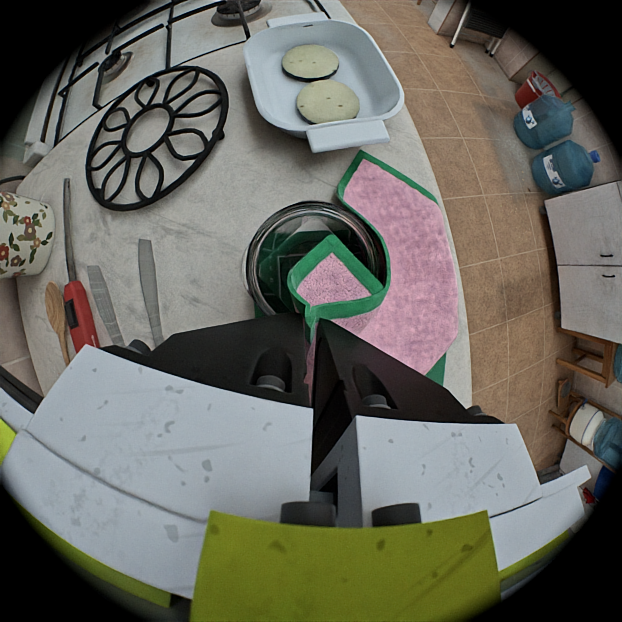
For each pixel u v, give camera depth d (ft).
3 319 0.675
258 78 0.575
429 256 0.685
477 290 3.635
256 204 0.716
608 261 1.955
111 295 0.758
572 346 3.713
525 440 3.996
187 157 0.653
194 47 0.762
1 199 0.401
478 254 3.563
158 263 0.742
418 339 0.689
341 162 0.696
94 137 0.638
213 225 0.726
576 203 2.317
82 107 0.793
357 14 2.918
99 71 0.642
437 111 3.257
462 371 0.767
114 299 0.759
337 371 0.194
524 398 3.863
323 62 0.605
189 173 0.664
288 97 0.658
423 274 0.697
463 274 3.611
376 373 0.206
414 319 0.696
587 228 2.245
